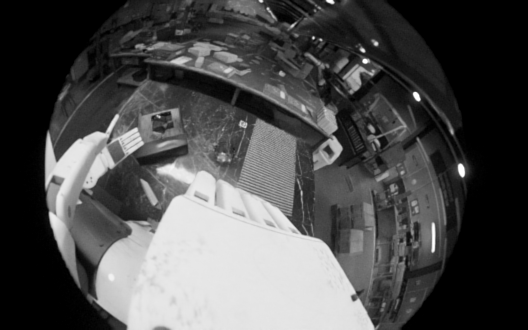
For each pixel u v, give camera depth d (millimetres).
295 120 2268
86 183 143
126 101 516
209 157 649
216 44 1422
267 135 884
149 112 580
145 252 79
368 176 3551
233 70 1068
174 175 537
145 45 834
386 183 4391
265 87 1133
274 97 1165
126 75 1108
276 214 95
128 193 399
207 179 85
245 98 1805
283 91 1334
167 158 547
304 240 55
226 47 1470
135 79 1188
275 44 2711
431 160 2039
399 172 3899
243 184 667
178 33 954
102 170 204
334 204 2098
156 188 476
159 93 656
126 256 55
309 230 722
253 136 827
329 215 1936
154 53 755
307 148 1031
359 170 3265
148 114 565
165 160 541
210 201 58
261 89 1177
